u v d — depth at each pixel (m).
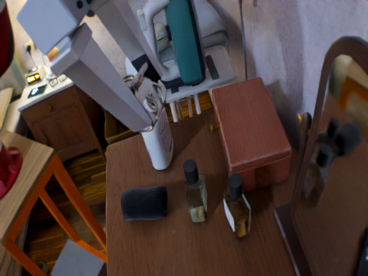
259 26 0.702
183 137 0.671
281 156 0.491
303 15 0.445
